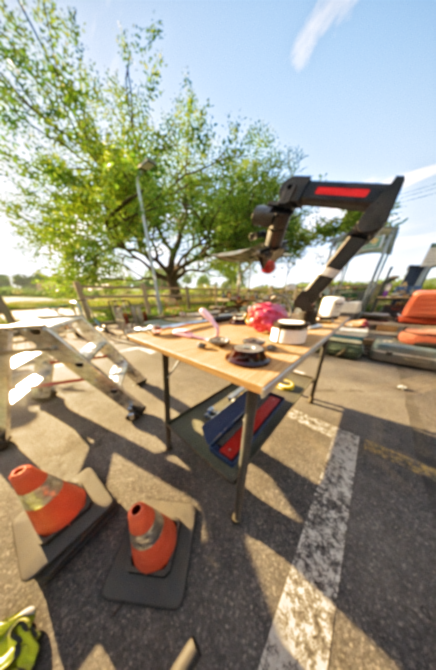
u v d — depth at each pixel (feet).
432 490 2.016
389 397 3.815
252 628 1.197
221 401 2.760
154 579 1.385
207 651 1.122
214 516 1.805
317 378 3.260
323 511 1.833
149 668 1.073
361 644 1.138
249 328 1.902
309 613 1.249
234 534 1.668
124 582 1.373
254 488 2.060
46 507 1.419
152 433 2.900
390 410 3.394
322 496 1.968
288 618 1.231
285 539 1.629
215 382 4.559
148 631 1.191
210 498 1.965
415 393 3.954
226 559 1.511
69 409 3.542
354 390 4.106
